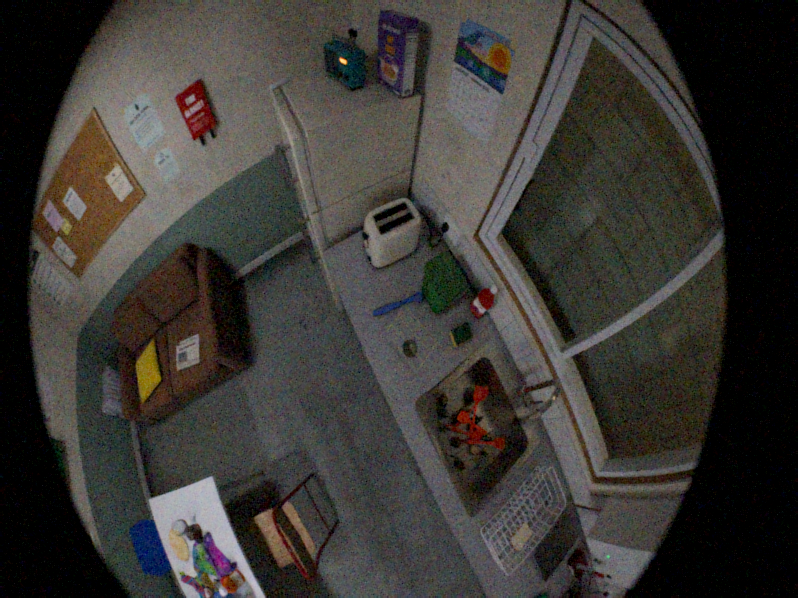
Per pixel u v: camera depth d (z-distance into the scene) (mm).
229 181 1377
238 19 673
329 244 1253
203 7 494
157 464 1278
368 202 1178
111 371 1079
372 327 1014
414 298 1026
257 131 1261
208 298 1383
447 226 1053
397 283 1095
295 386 1751
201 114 899
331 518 1363
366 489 1469
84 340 894
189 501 748
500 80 507
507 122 564
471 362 956
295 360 1832
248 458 1490
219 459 1446
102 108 365
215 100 928
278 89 876
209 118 952
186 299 1424
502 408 956
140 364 1181
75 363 685
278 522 762
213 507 770
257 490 1393
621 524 256
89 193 528
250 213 1696
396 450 1591
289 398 1711
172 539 594
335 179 948
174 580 694
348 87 839
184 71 673
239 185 1456
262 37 834
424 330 1010
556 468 739
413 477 1508
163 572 489
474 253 998
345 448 1588
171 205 1146
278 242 2129
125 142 622
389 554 1253
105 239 788
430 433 845
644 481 255
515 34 375
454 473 779
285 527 777
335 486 1468
